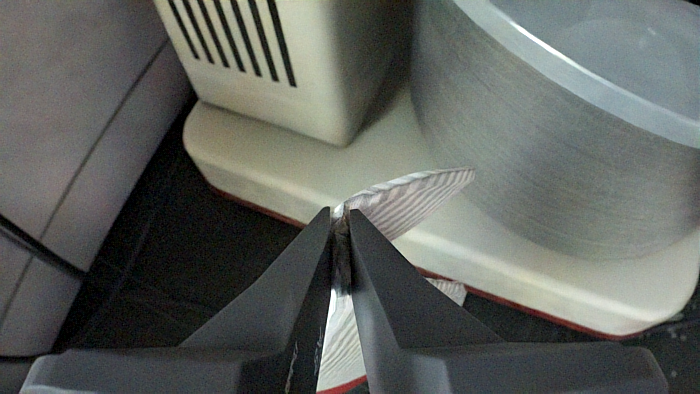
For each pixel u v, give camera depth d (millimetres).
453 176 144
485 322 382
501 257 316
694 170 177
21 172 306
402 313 81
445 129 277
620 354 51
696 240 309
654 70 212
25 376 355
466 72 221
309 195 344
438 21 224
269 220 428
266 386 62
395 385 78
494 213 291
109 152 398
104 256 422
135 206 442
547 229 268
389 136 357
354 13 267
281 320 79
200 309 393
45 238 350
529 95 193
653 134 166
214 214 434
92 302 404
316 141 359
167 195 444
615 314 301
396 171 346
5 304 318
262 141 362
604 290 301
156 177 453
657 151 173
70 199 367
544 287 311
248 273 410
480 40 196
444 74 244
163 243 425
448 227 327
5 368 328
